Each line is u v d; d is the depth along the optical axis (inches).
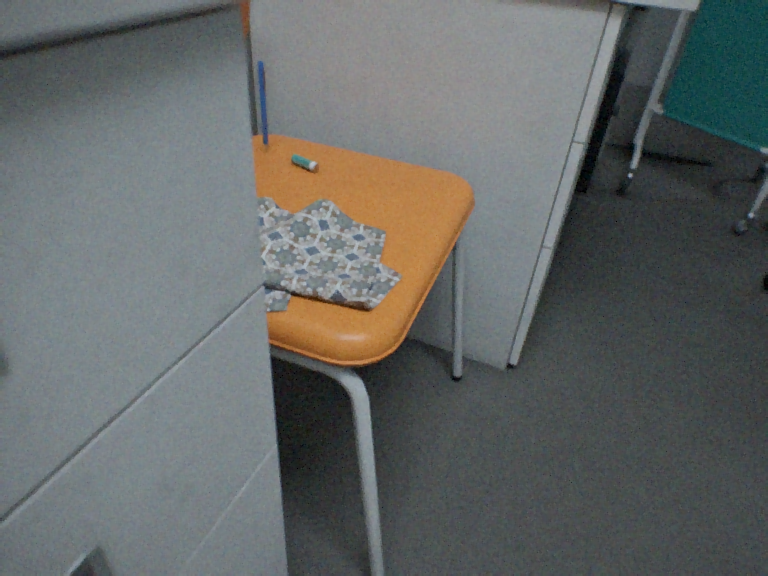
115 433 11.59
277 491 21.63
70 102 8.34
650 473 38.05
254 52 38.98
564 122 32.80
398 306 22.70
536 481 36.87
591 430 40.81
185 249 11.92
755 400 44.59
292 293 22.71
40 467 9.95
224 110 11.74
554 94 32.18
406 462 37.37
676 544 33.88
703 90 67.78
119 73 9.00
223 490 17.16
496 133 34.88
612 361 47.22
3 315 8.36
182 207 11.42
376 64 35.71
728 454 39.88
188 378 13.51
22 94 7.63
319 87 38.33
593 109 31.80
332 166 33.17
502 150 35.31
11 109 7.55
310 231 25.46
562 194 35.30
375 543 27.74
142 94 9.57
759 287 58.47
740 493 37.23
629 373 46.14
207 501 16.38
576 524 34.51
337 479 35.92
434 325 45.89
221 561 18.64
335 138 40.04
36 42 7.07
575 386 44.44
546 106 32.73
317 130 40.31
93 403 10.71
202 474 15.61
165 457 13.61
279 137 36.55
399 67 35.18
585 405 42.82
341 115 38.81
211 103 11.29
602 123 68.82
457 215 29.85
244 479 18.38
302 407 40.66
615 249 62.88
